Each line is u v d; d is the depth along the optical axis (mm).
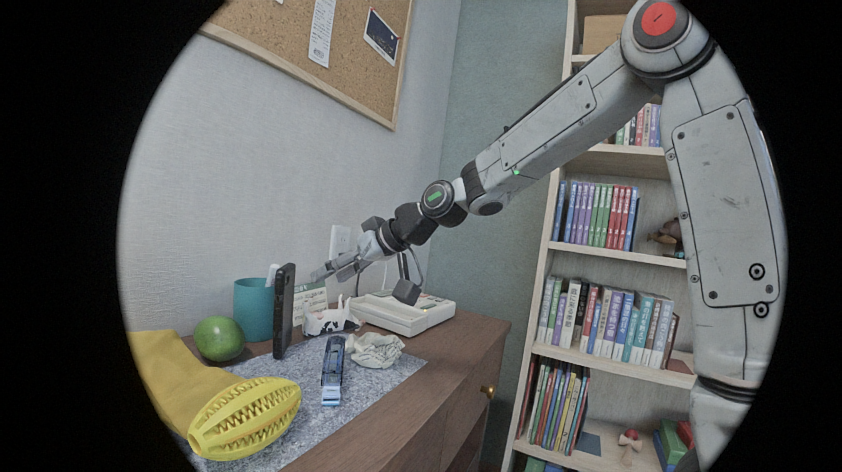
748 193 119
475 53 1170
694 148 141
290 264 471
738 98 118
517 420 833
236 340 394
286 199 621
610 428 947
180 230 435
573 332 907
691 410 129
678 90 146
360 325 603
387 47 809
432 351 562
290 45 543
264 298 487
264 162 560
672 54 140
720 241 130
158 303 412
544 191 1078
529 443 849
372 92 792
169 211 414
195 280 469
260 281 544
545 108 237
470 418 592
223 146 479
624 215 764
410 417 357
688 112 143
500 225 1148
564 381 852
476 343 630
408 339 605
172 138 397
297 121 611
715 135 131
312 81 605
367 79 765
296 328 576
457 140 1213
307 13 557
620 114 200
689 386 655
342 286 824
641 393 939
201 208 463
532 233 1100
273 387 272
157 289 409
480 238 1183
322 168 698
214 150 466
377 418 346
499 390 1166
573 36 754
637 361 748
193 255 461
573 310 815
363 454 284
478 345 621
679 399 888
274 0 481
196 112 424
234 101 480
